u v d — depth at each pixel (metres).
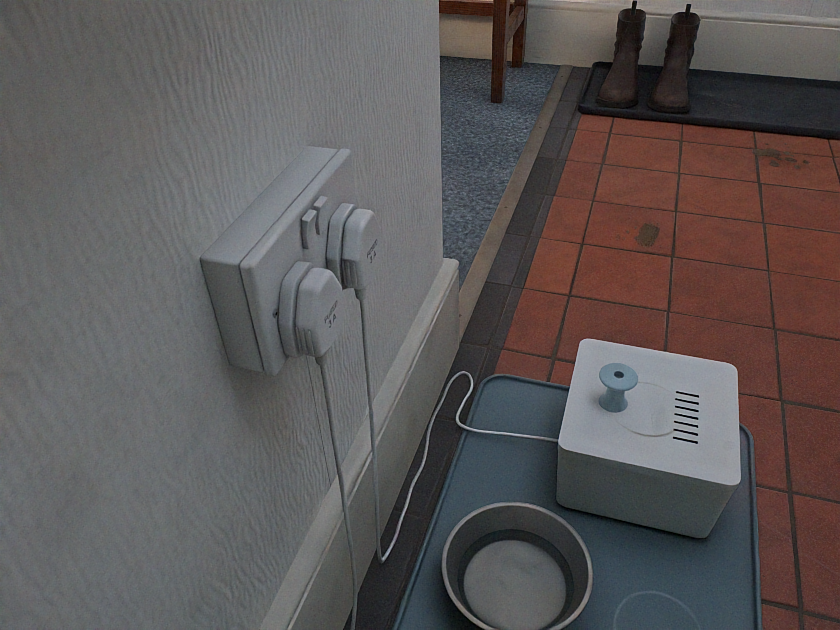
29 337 0.285
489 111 1.710
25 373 0.286
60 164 0.285
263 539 0.539
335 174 0.468
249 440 0.489
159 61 0.332
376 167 0.637
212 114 0.381
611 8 1.802
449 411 0.956
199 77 0.364
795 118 1.614
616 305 1.118
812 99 1.693
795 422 0.917
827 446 0.884
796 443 0.890
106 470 0.346
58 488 0.316
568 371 1.009
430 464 0.888
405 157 0.712
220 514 0.467
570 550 0.748
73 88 0.284
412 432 0.868
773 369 0.993
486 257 1.227
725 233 1.264
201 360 0.413
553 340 1.060
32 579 0.309
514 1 1.823
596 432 0.777
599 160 1.495
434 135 0.798
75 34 0.280
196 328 0.402
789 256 1.203
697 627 0.709
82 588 0.343
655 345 1.042
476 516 0.770
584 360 0.853
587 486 0.780
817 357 1.010
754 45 1.748
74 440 0.321
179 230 0.370
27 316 0.282
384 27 0.597
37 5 0.260
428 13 0.703
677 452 0.751
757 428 0.911
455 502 0.839
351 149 0.574
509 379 0.993
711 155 1.499
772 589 0.739
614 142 1.562
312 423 0.595
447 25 1.964
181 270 0.378
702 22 1.754
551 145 1.559
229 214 0.415
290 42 0.448
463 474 0.871
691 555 0.772
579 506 0.810
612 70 1.714
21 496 0.295
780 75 1.772
